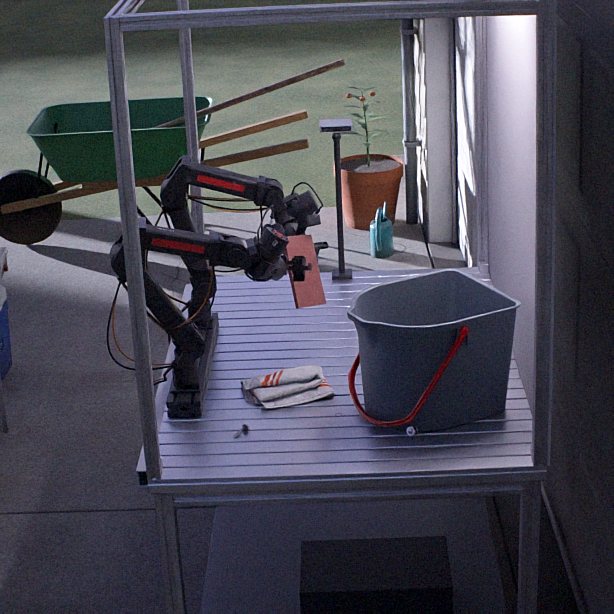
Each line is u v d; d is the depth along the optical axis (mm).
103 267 6537
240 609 3429
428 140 6471
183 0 3819
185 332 3255
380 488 2995
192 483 2988
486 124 3936
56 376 5386
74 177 6567
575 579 3759
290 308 3881
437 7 2606
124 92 2676
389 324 3043
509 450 3035
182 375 3285
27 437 4900
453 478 2972
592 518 3467
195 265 3597
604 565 3325
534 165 2987
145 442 2951
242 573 3585
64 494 4501
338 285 4036
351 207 6835
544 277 2810
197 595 3917
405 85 6664
